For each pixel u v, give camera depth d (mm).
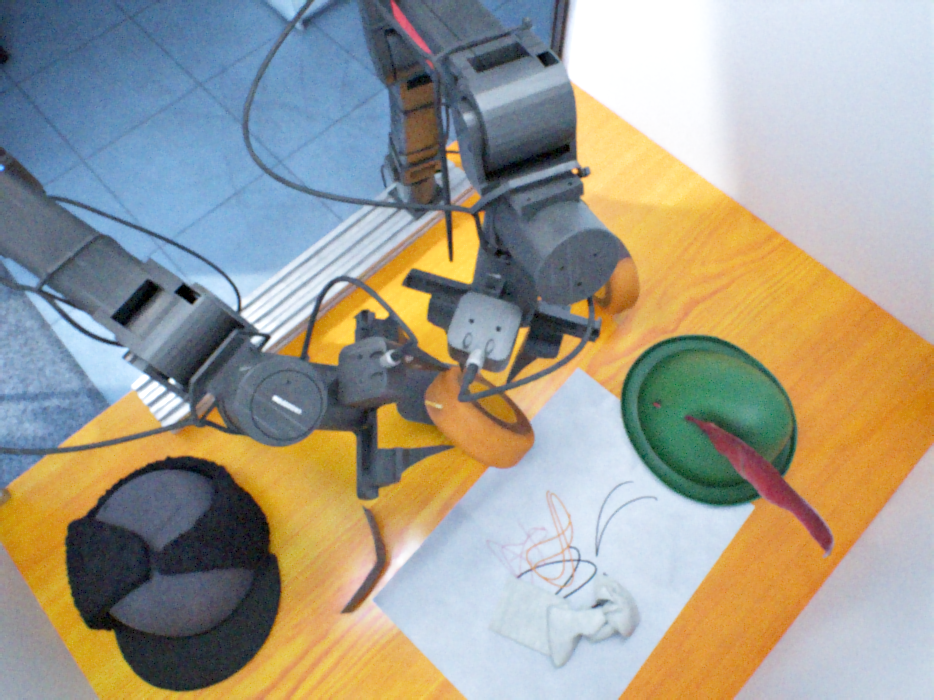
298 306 884
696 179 992
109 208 1853
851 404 845
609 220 965
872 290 891
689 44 842
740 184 944
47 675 683
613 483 810
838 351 875
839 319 894
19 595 746
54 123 1982
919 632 530
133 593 656
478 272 477
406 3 456
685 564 770
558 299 405
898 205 771
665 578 764
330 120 1966
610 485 809
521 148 381
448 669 730
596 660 731
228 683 729
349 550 784
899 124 703
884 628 577
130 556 640
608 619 715
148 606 659
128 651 735
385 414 852
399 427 844
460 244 953
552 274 386
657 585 761
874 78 689
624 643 738
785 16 717
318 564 778
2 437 1583
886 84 684
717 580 763
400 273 936
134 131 1964
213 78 2043
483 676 727
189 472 748
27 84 2048
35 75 2063
